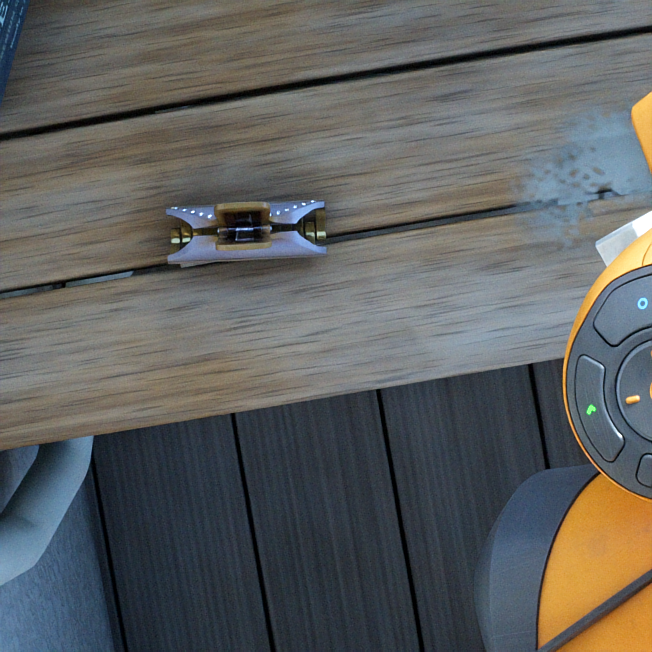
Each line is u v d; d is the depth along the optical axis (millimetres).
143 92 920
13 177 920
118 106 920
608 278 489
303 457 1649
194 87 919
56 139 920
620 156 912
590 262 911
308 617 1643
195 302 915
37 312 916
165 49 920
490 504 1644
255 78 919
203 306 915
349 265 914
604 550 542
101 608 1612
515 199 913
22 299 917
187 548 1648
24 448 1385
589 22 916
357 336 912
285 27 920
